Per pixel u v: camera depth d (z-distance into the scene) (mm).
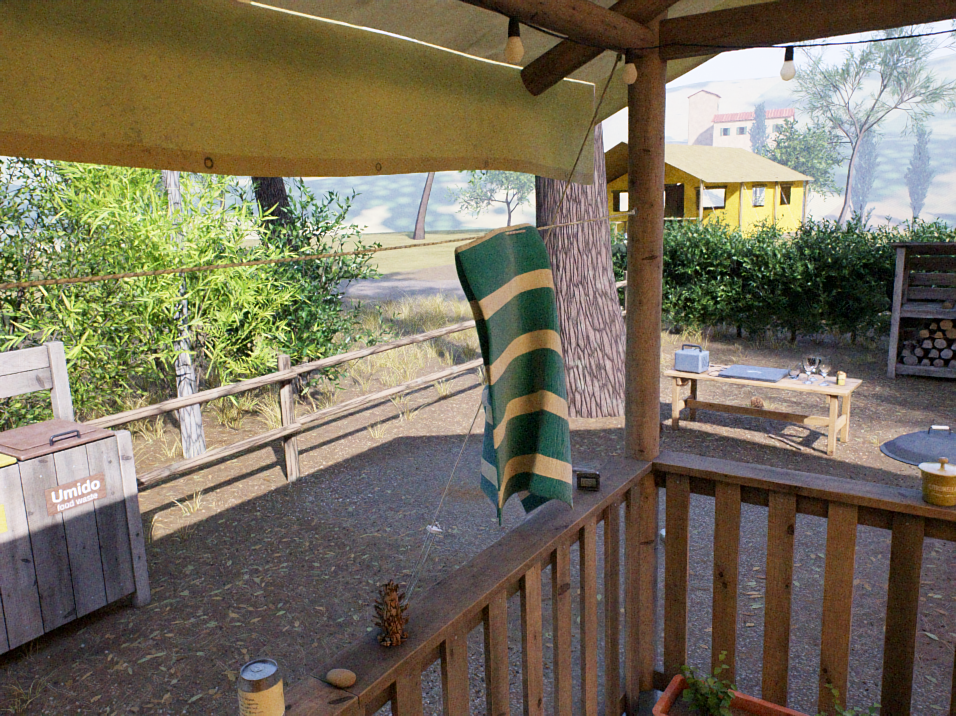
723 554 2349
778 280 8868
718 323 9681
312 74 1639
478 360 6519
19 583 3033
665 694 2362
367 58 1780
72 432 3170
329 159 1689
